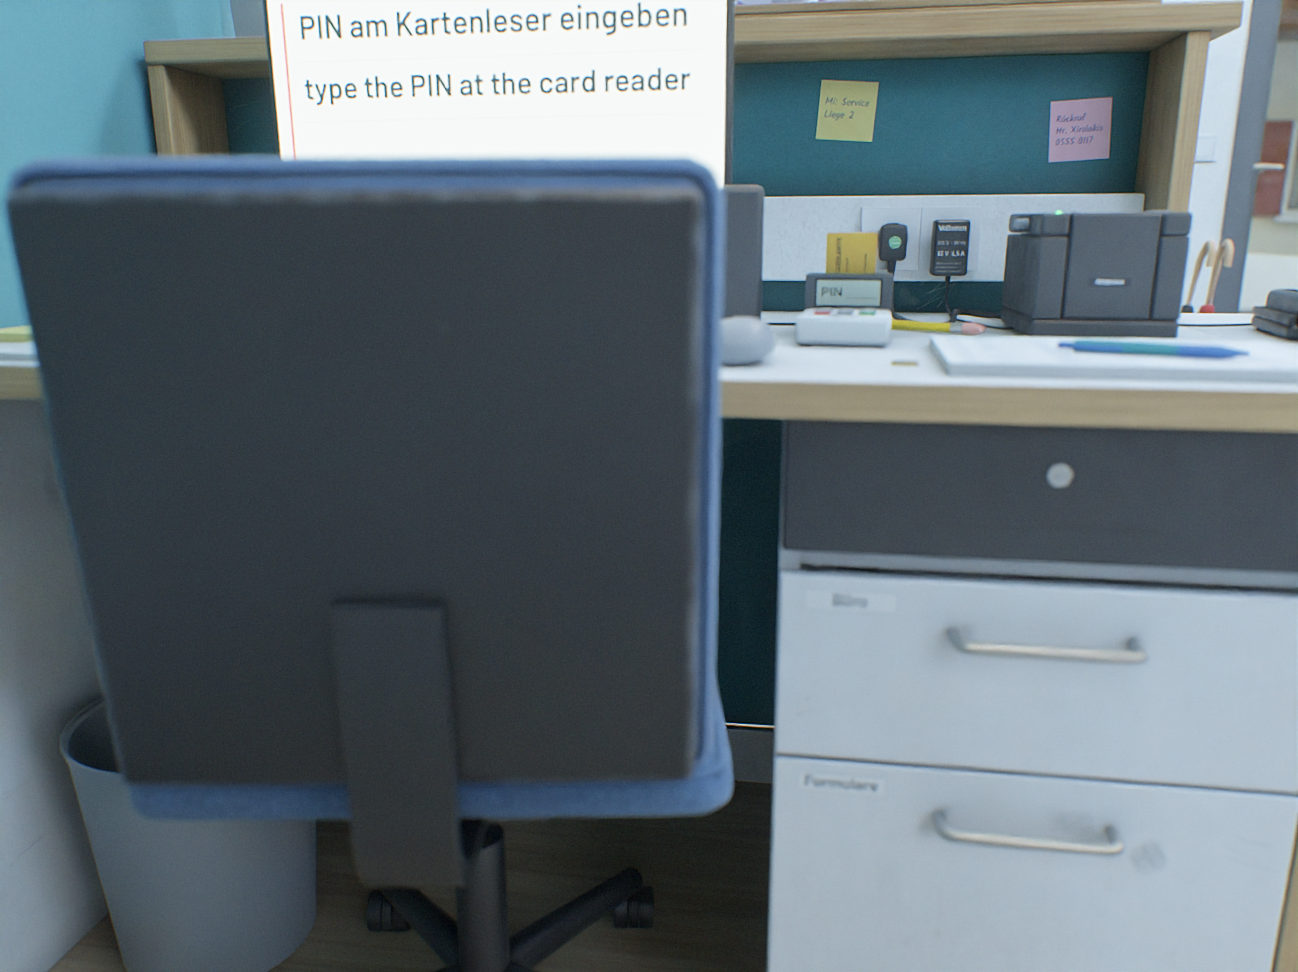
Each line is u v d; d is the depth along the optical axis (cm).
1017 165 133.2
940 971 90.9
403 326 59.1
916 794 87.0
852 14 119.1
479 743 68.7
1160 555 78.5
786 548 83.3
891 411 76.9
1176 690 81.1
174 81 136.7
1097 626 80.8
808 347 99.0
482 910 99.3
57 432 61.0
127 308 58.6
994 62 130.7
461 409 60.8
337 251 57.6
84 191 57.0
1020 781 85.1
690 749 69.2
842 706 86.1
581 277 58.3
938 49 125.5
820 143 136.5
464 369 60.0
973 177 134.5
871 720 86.0
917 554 81.7
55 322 58.8
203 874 111.0
